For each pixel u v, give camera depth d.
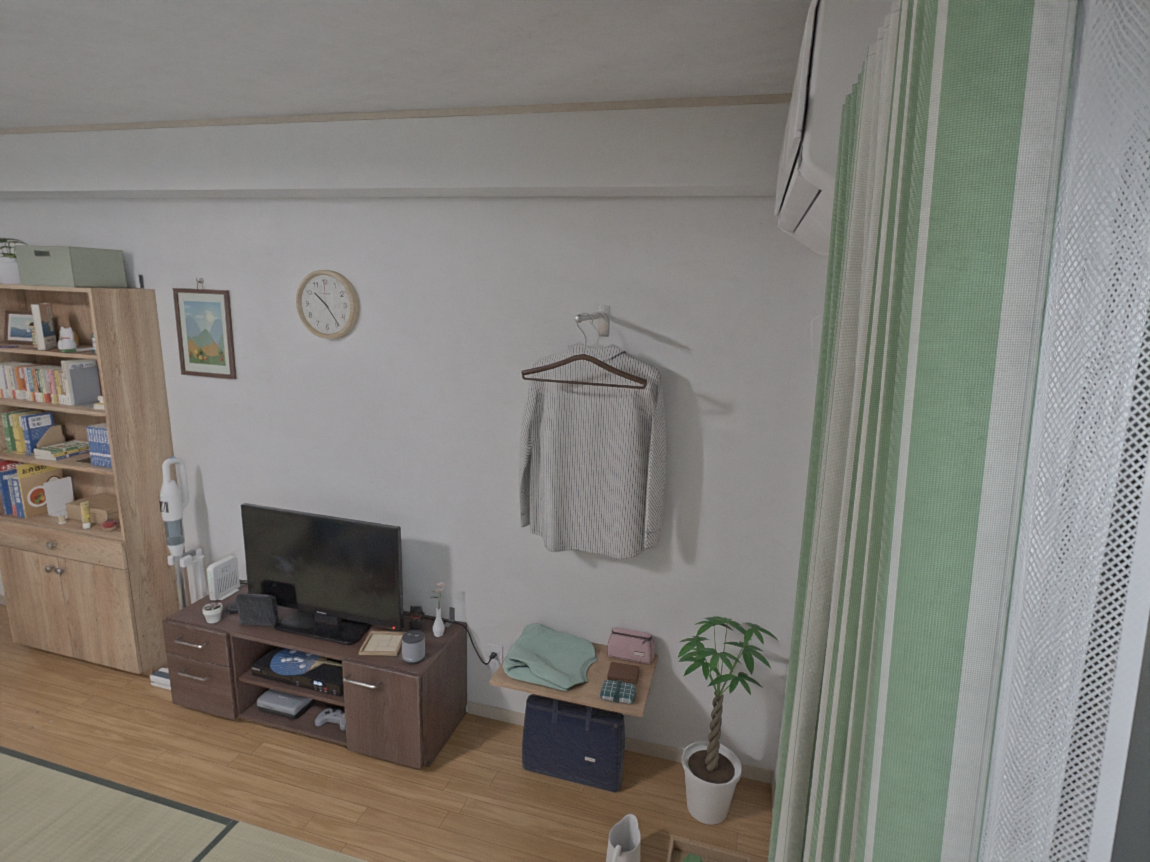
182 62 1.636
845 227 0.564
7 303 2.844
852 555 0.451
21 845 2.011
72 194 2.589
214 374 2.687
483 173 1.996
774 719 2.328
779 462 2.126
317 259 2.455
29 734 2.491
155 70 1.709
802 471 2.111
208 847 2.028
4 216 2.857
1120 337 0.317
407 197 2.297
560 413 2.154
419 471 2.529
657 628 2.382
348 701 2.360
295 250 2.473
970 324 0.342
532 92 1.780
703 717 2.407
